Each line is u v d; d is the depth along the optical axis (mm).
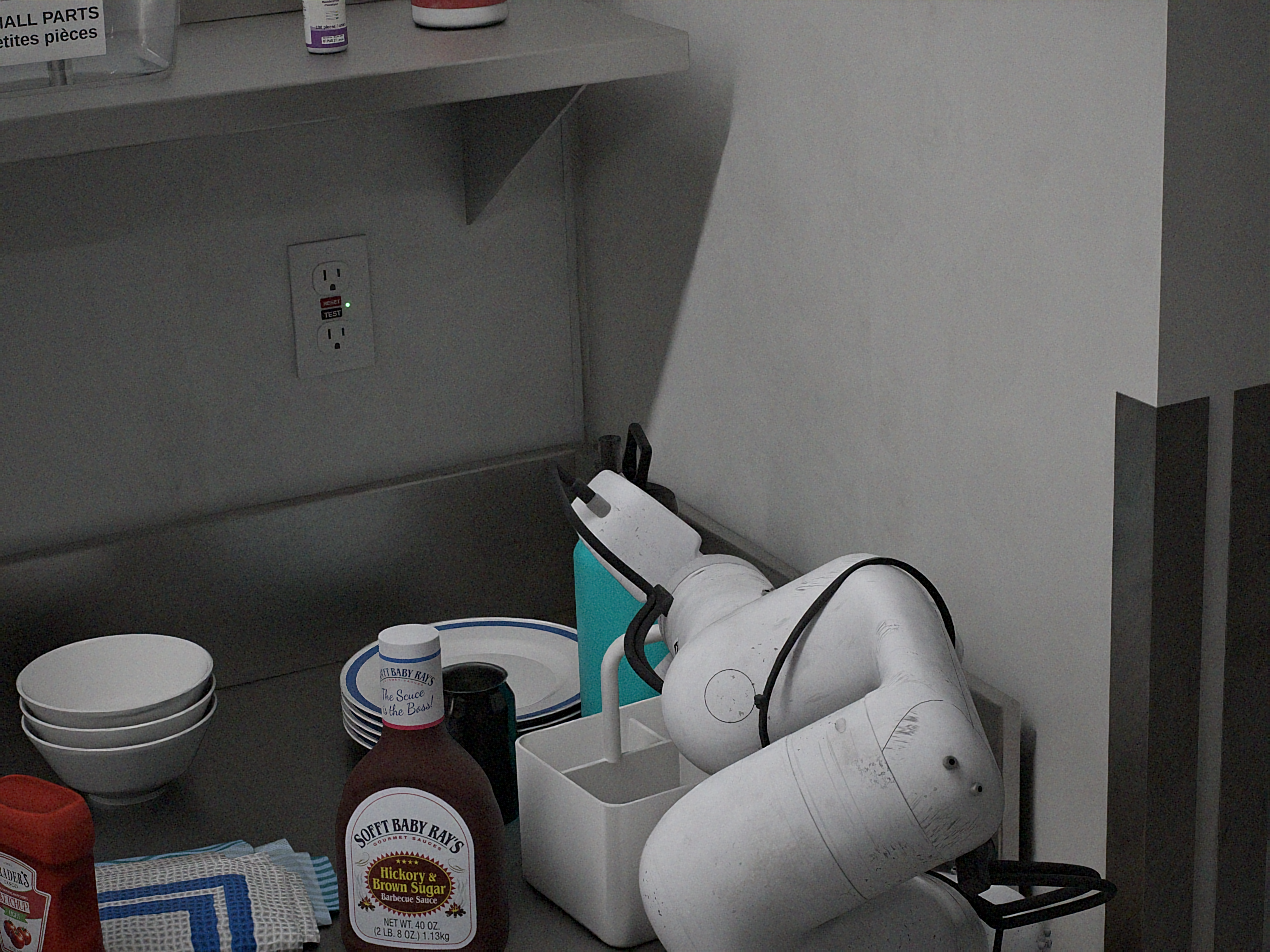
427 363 2327
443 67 1935
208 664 2096
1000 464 1844
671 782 1913
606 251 2333
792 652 1316
